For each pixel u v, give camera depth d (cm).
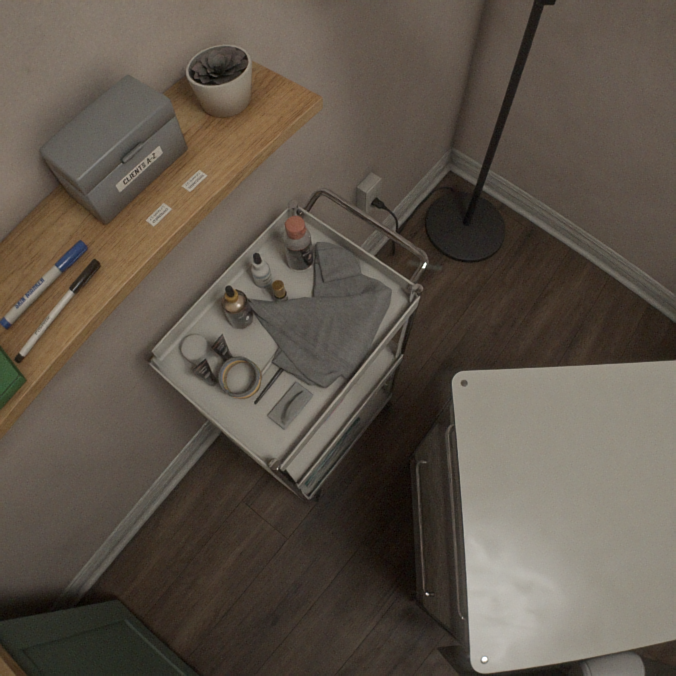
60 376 85.7
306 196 125.1
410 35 115.8
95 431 106.2
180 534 154.0
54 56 50.2
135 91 56.1
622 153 147.6
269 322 98.6
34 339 53.2
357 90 112.9
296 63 88.8
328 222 145.7
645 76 122.5
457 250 189.1
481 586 70.5
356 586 148.9
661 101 124.8
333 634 143.4
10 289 56.4
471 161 196.7
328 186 131.7
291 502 158.3
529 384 81.9
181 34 63.7
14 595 112.2
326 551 152.8
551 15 127.3
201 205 60.4
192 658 139.6
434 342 178.0
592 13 118.7
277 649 141.4
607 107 138.8
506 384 81.9
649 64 119.0
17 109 50.4
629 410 80.1
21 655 78.7
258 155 63.5
